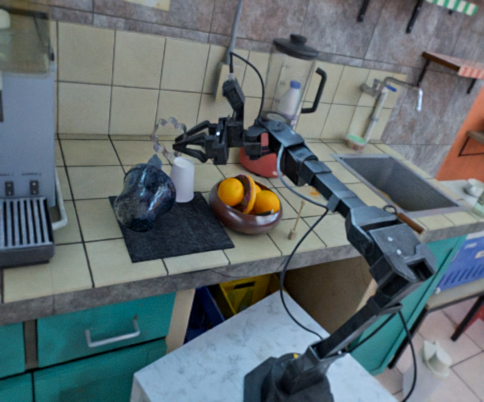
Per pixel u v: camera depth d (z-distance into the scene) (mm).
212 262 870
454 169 2396
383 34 1567
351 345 1535
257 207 981
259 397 802
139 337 899
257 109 1452
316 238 1053
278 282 1790
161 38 1156
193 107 1325
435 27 1681
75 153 1098
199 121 1364
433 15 1639
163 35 1171
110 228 878
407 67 1731
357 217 578
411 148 2070
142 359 936
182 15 1166
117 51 1118
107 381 930
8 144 742
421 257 549
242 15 1252
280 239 1007
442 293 1844
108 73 1138
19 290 685
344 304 1471
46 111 743
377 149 1764
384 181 1748
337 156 1568
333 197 630
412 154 2103
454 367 2075
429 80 1847
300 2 1323
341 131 1725
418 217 1306
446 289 1878
